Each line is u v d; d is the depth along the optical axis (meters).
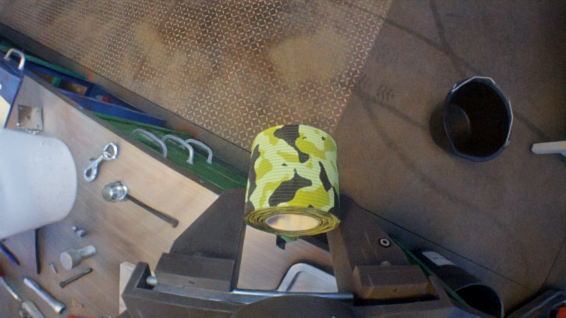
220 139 1.279
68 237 0.422
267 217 0.148
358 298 0.110
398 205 1.171
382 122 1.192
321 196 0.138
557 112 1.065
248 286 0.378
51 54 1.451
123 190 0.395
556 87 1.067
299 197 0.134
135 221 0.403
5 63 0.545
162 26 1.346
